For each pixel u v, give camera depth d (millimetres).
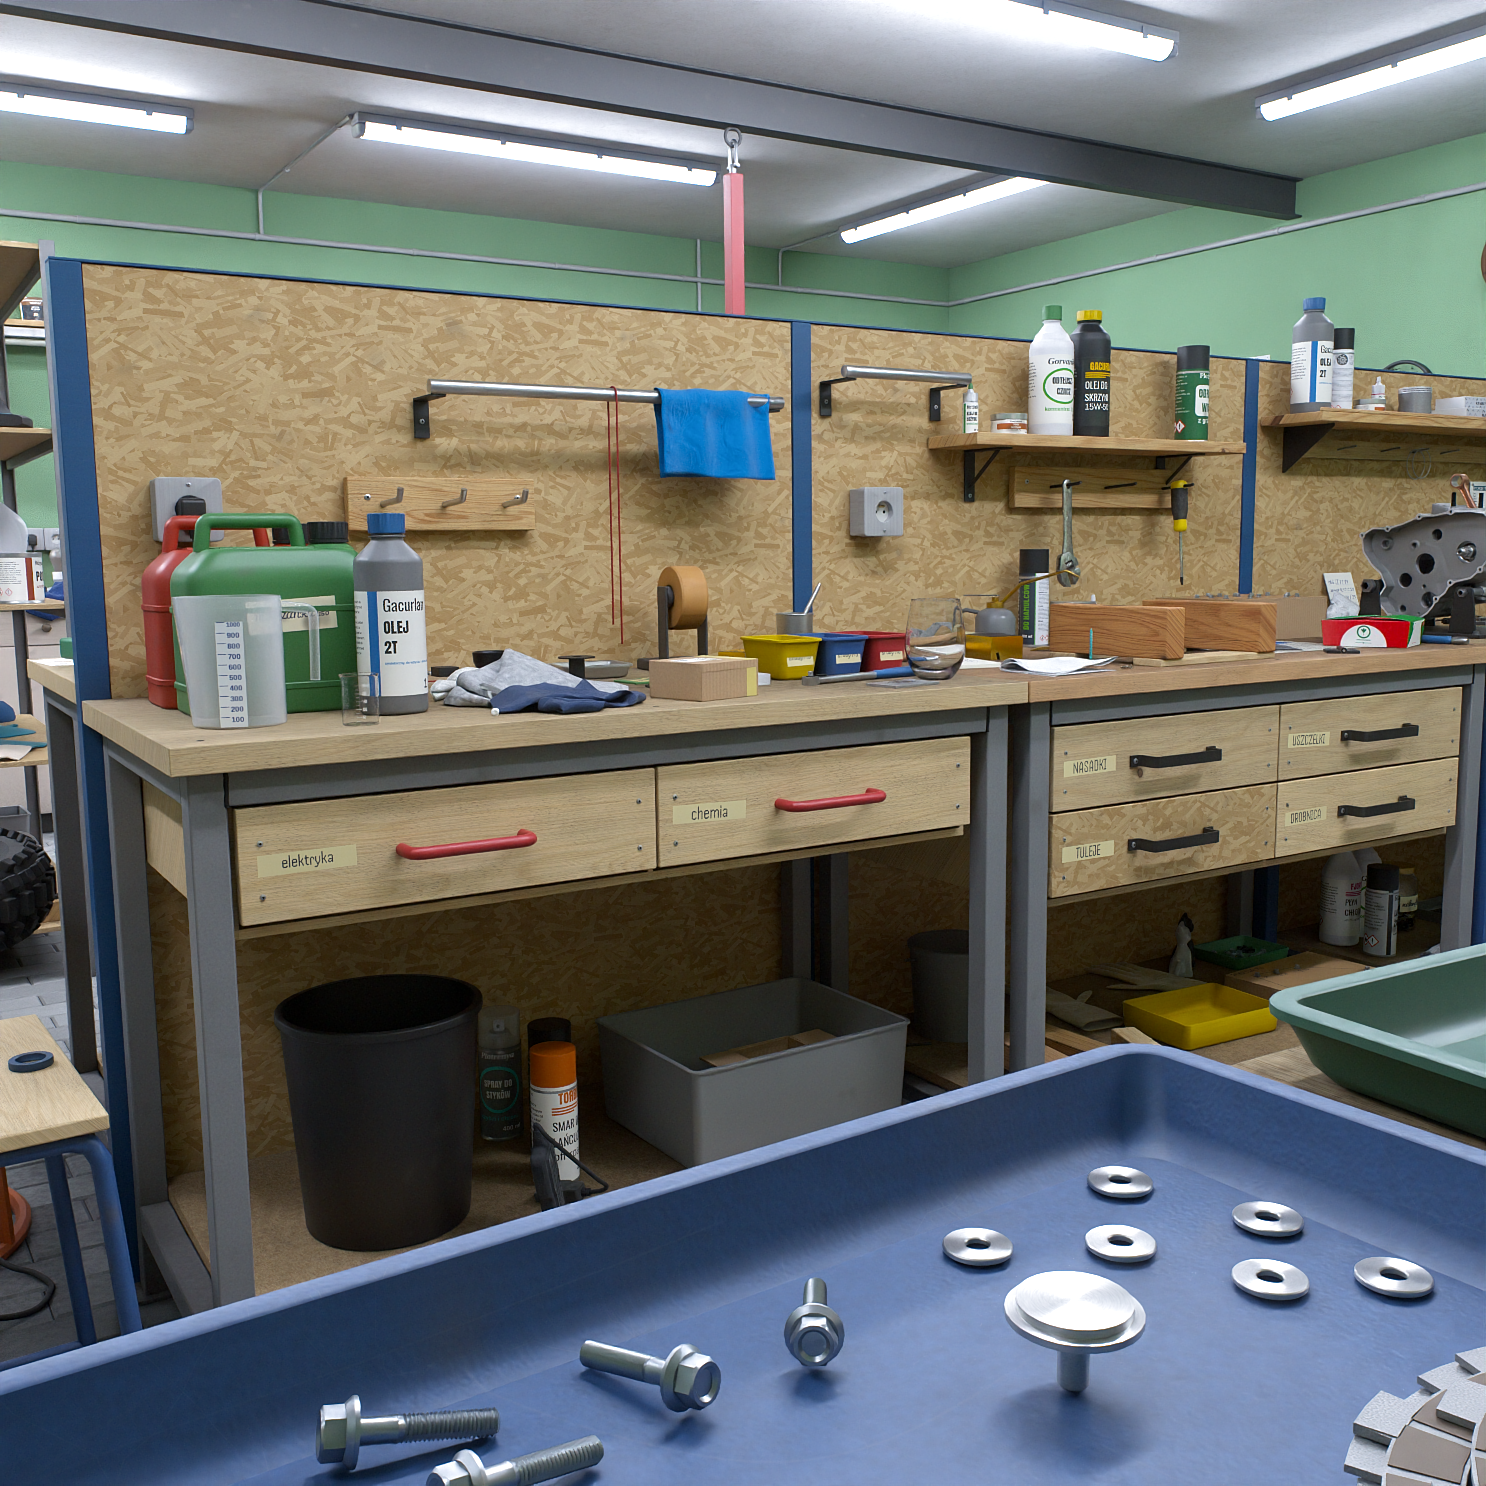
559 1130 2093
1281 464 3315
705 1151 2136
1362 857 3358
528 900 2443
